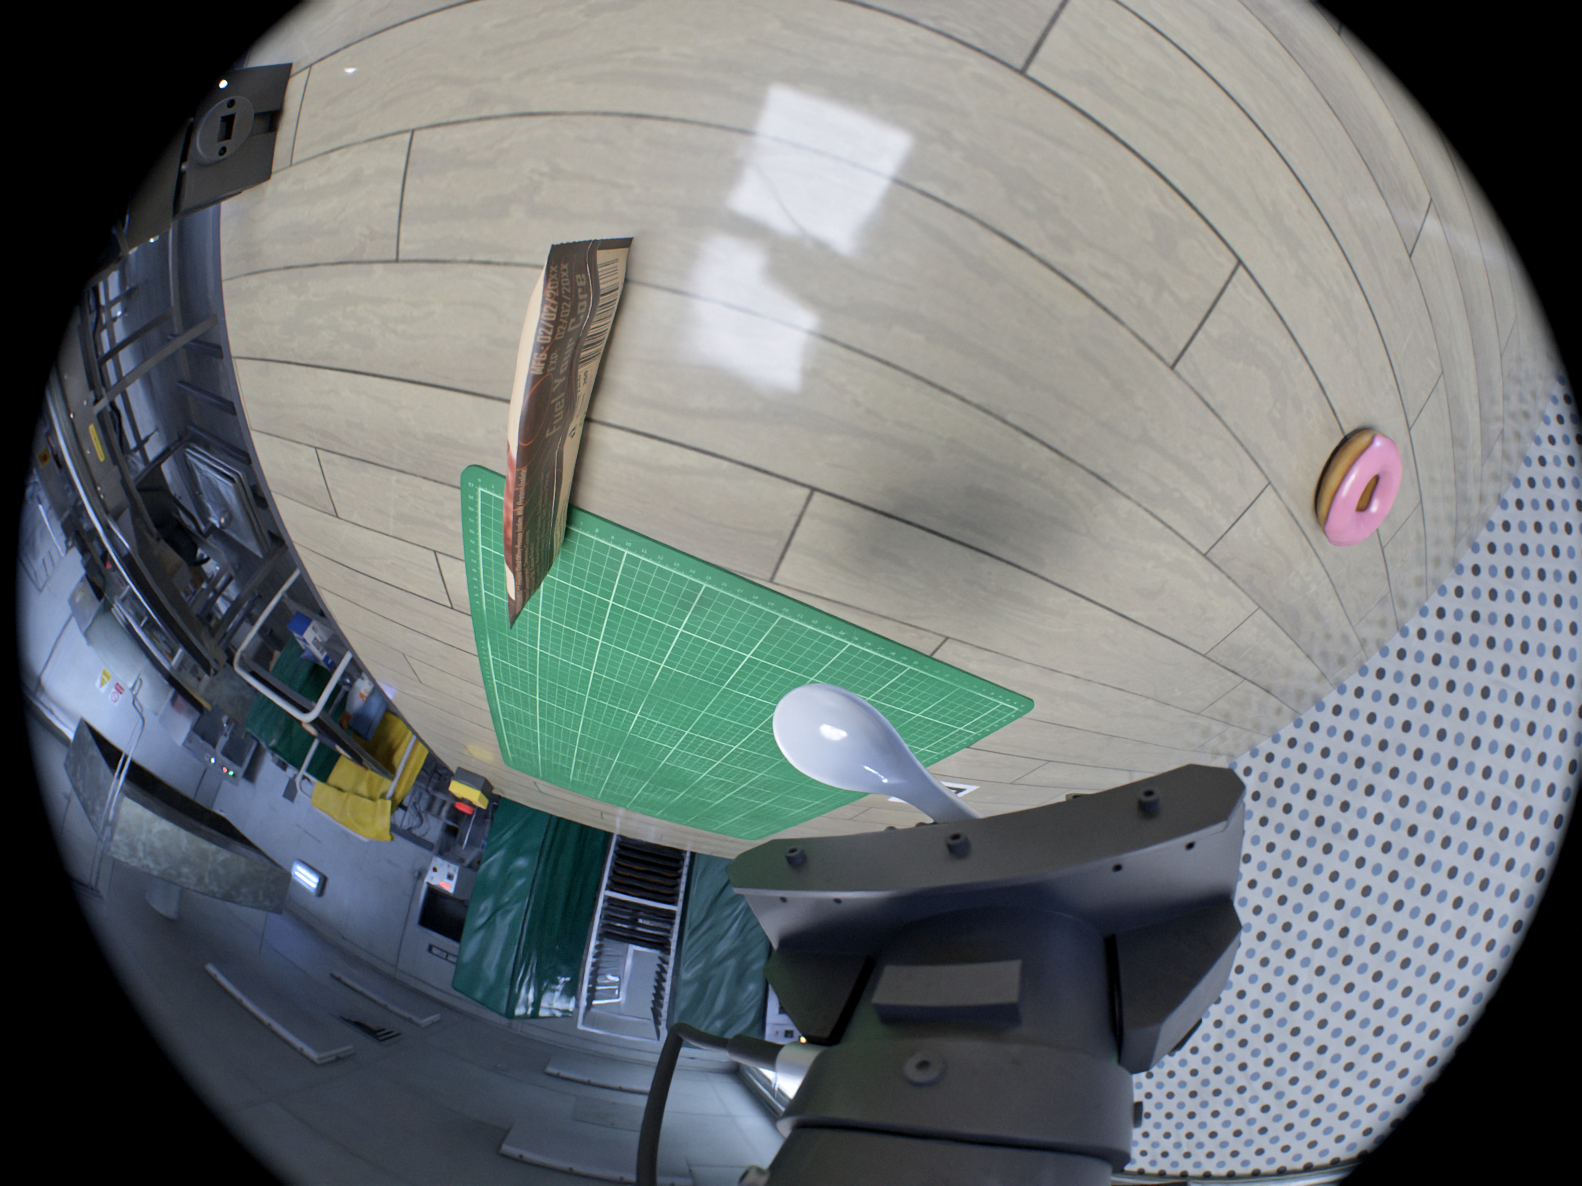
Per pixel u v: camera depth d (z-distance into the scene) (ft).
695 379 0.561
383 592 0.955
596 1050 10.124
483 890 5.946
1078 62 0.175
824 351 0.526
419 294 0.410
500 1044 7.625
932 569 0.794
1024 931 0.205
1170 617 0.842
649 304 0.479
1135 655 0.951
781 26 0.198
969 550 0.755
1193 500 0.615
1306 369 0.370
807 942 0.304
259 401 0.451
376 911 9.566
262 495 2.363
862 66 0.240
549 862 6.700
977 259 0.414
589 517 0.735
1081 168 0.292
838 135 0.314
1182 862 0.179
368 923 8.994
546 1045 9.214
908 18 0.178
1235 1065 0.589
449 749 1.967
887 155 0.329
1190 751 1.438
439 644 1.123
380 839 3.436
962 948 0.207
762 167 0.348
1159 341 0.437
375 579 0.914
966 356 0.512
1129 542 0.704
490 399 0.566
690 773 1.596
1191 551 0.698
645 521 0.749
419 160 0.244
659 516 0.740
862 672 1.024
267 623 6.519
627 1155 3.704
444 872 9.376
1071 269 0.398
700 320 0.498
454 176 0.286
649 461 0.661
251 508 2.257
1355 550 0.594
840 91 0.269
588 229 0.392
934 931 0.234
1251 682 1.045
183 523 1.524
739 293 0.471
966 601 0.848
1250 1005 0.772
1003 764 1.430
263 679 2.238
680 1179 3.245
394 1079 2.669
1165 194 0.279
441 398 0.553
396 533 0.783
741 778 1.586
